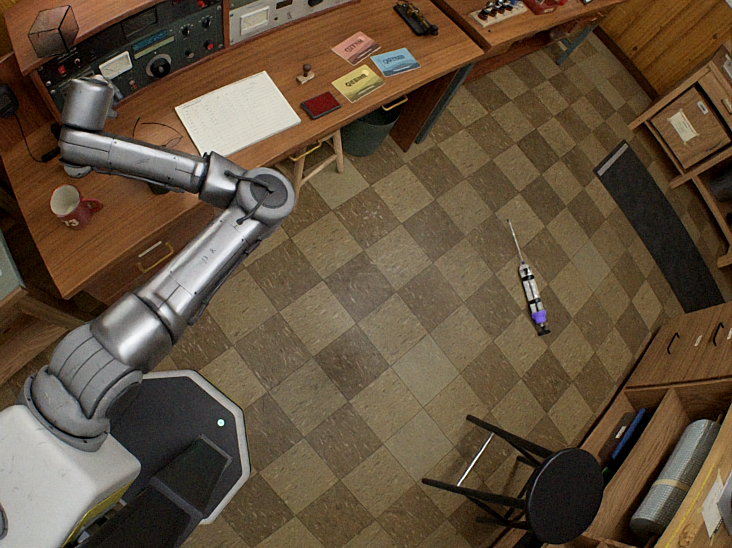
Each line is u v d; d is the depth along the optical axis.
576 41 2.282
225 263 0.610
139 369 0.500
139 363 0.483
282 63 1.108
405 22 1.265
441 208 1.974
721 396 1.281
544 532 1.037
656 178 2.489
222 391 1.478
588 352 1.968
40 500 0.346
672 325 1.894
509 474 1.712
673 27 2.209
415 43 1.245
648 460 1.393
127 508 0.487
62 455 0.375
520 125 2.255
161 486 0.640
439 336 1.805
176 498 0.641
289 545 1.442
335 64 1.147
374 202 1.900
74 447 0.414
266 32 1.109
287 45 1.130
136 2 0.716
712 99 1.849
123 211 0.903
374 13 1.246
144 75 0.938
